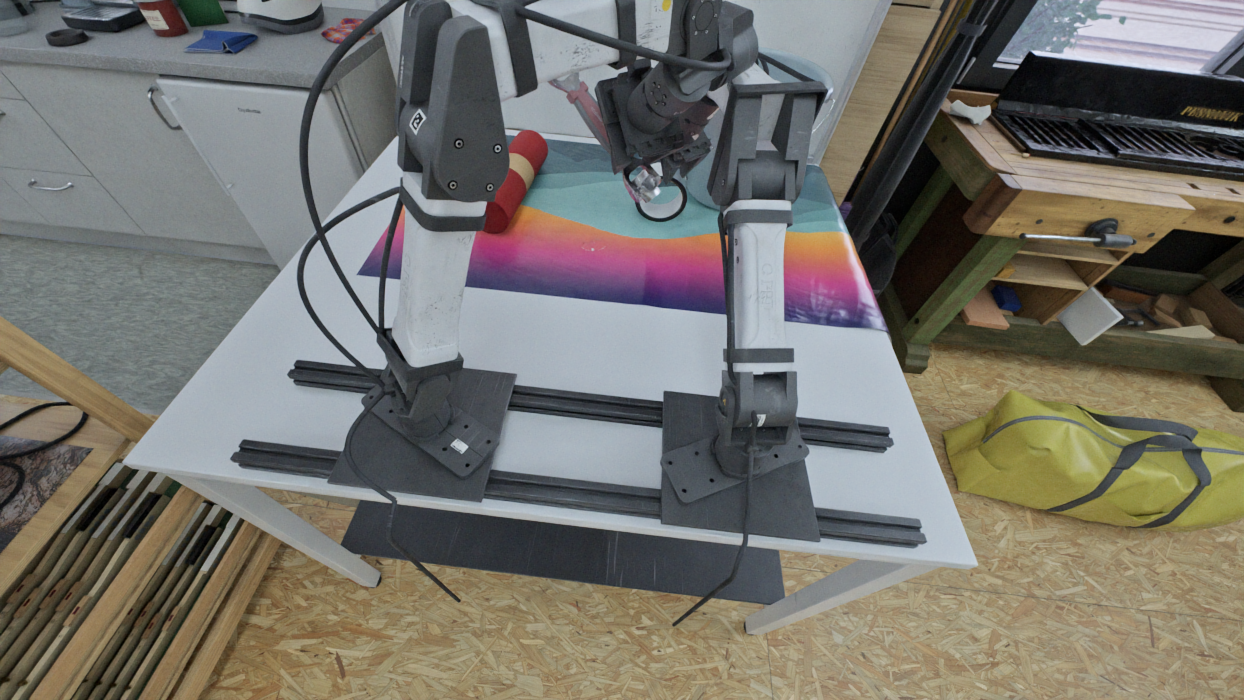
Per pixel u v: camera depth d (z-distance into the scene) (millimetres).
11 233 2082
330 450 581
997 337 1768
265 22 1425
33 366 658
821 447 658
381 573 1276
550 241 926
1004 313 1759
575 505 572
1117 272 1978
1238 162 1277
